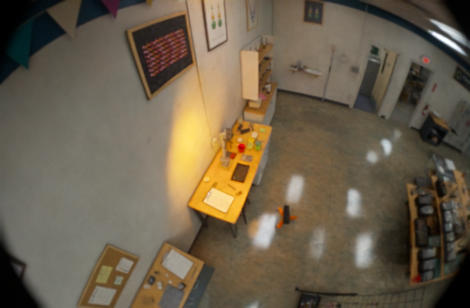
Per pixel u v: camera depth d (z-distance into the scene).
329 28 3.232
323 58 3.861
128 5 0.654
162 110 1.257
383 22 2.415
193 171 1.950
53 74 0.431
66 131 0.579
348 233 2.263
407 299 1.089
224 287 1.932
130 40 0.768
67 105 0.554
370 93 4.813
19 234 0.273
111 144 0.880
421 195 1.803
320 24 3.244
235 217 1.826
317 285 1.807
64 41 0.419
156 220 1.441
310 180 3.026
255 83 2.650
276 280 1.954
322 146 3.553
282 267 2.078
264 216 2.653
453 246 0.756
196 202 1.969
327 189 2.863
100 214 0.844
